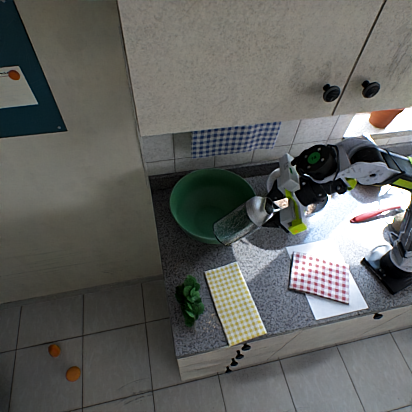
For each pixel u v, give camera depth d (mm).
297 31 463
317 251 1056
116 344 1690
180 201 1081
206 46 451
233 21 430
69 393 1546
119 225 1349
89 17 675
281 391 1599
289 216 640
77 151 967
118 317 1774
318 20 456
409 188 621
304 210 681
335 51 505
